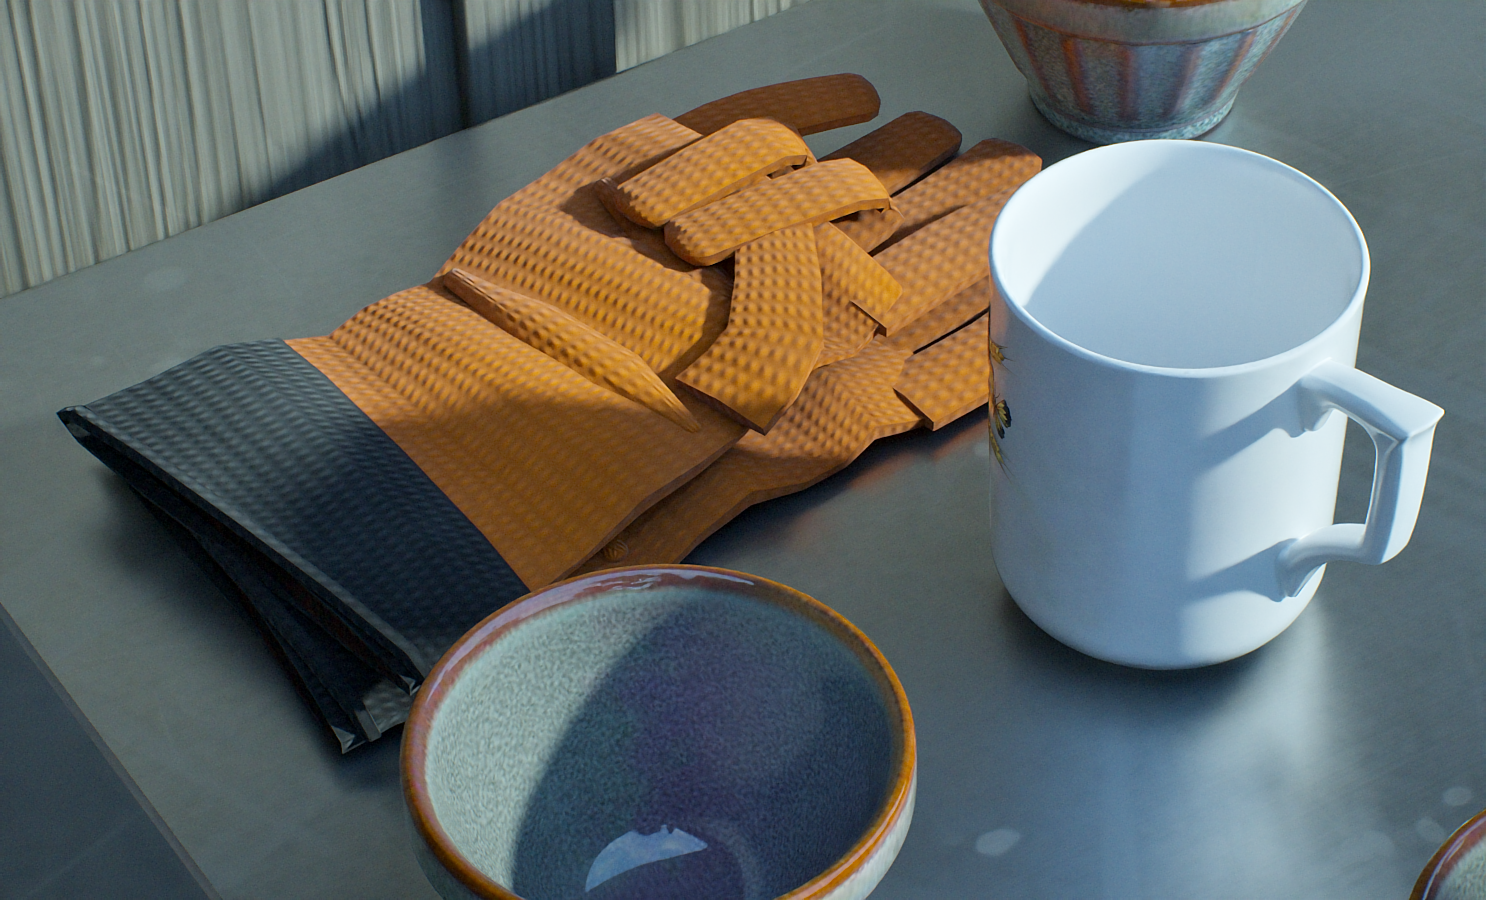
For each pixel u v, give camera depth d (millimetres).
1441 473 823
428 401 819
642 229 860
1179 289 789
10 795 525
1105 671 779
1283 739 764
